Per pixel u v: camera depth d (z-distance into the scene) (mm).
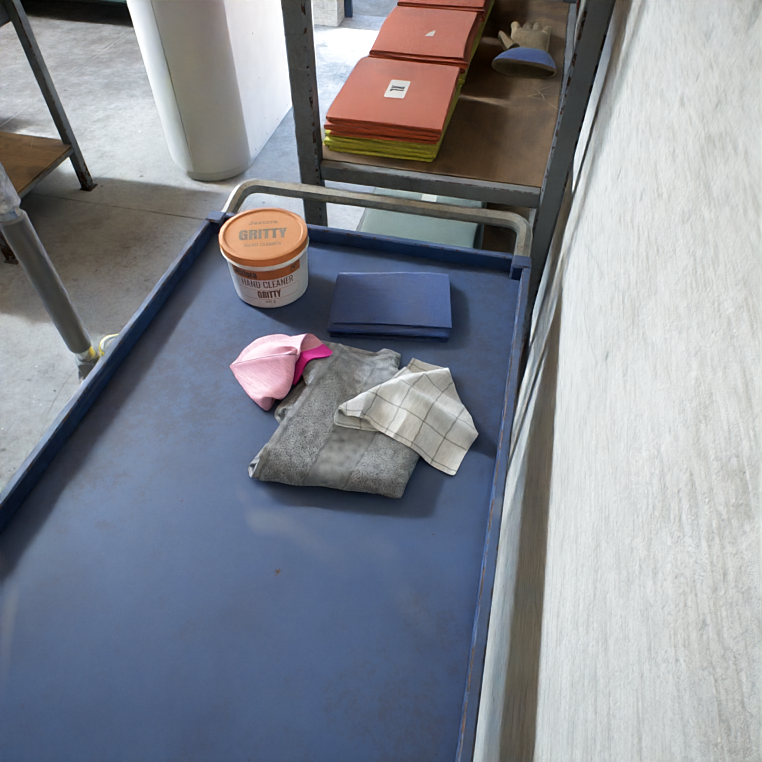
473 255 865
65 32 3640
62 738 484
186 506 621
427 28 1240
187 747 480
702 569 238
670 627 258
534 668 546
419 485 638
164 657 525
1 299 2055
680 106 399
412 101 1022
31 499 626
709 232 300
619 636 324
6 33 3626
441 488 636
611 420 429
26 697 504
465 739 463
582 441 518
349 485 616
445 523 610
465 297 835
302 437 632
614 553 362
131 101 3038
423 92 1045
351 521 611
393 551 590
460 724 485
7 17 2002
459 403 691
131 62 3353
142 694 505
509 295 838
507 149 1036
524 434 1011
